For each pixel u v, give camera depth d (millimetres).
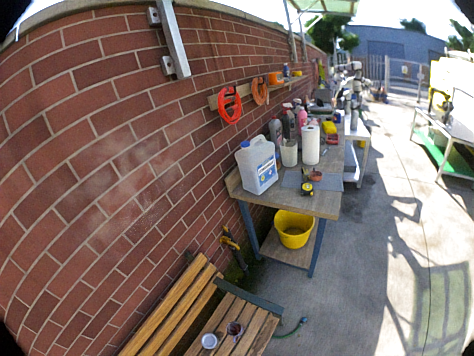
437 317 481
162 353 494
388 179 1843
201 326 925
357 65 1199
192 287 687
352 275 1116
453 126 1231
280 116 1546
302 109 1281
